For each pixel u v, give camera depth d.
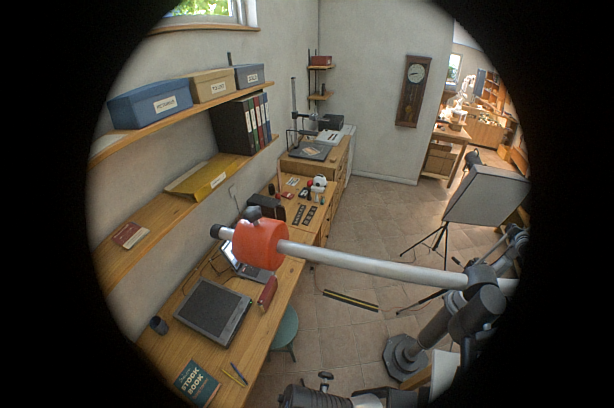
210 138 1.220
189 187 0.909
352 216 2.741
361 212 2.802
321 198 1.797
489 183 1.088
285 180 2.078
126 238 0.689
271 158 2.034
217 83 0.890
